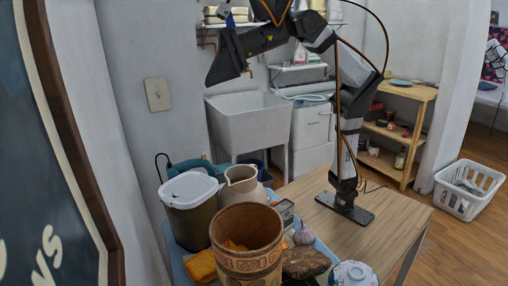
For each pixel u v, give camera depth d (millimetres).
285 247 604
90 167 223
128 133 880
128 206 543
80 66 362
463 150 2858
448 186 1830
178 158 1000
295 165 2266
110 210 353
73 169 203
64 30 295
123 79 807
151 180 985
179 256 626
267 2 490
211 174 841
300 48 2195
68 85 276
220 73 530
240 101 2226
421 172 2125
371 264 634
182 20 816
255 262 396
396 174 2304
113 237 244
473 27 1567
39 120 155
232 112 2228
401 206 834
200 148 1025
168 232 704
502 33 2900
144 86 844
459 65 1643
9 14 122
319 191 938
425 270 1459
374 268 622
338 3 2175
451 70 1705
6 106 113
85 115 336
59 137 189
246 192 649
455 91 1739
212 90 2205
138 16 755
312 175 1040
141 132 899
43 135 158
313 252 572
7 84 117
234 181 745
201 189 606
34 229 116
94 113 405
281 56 2367
